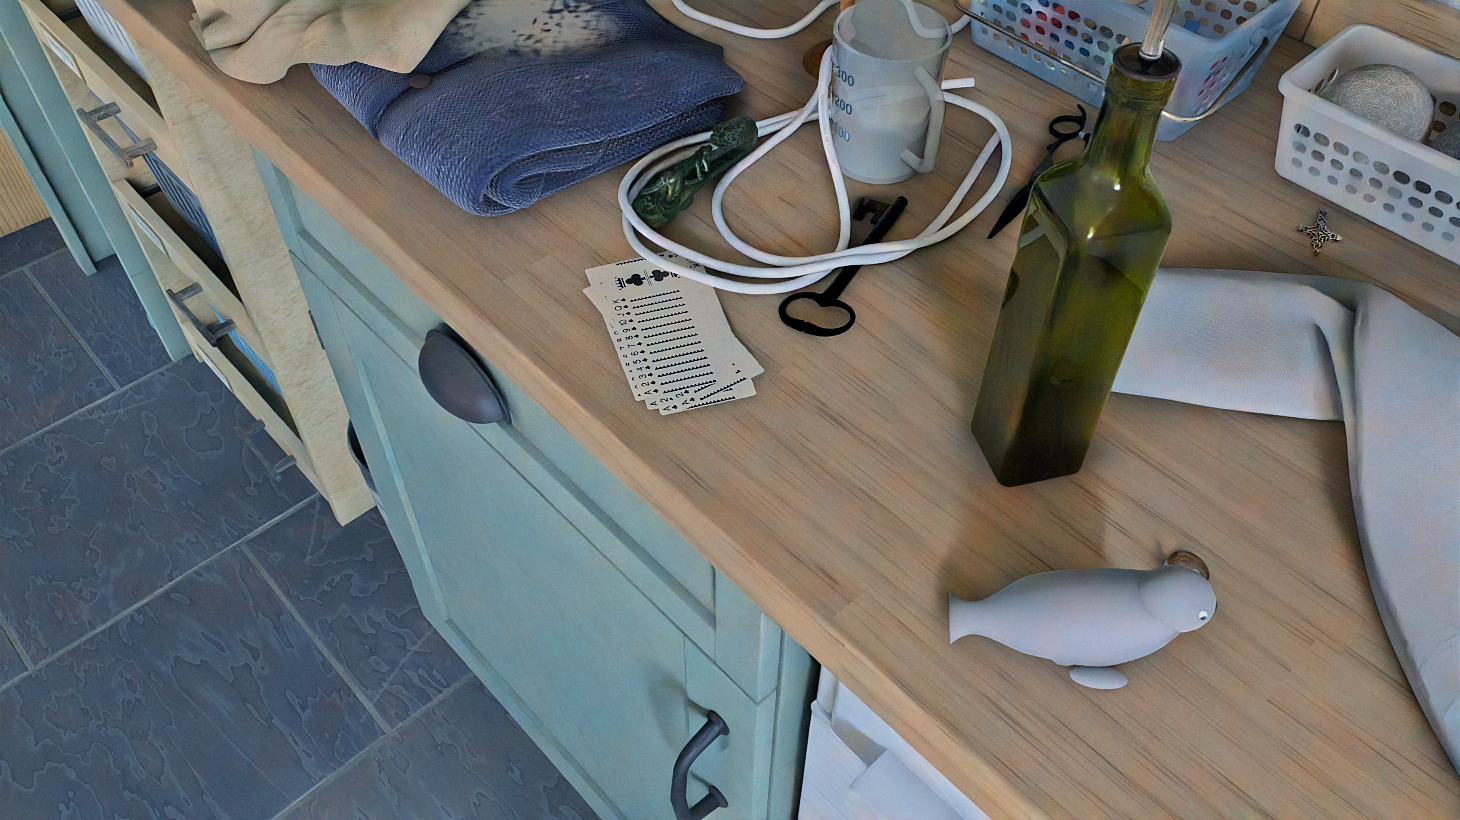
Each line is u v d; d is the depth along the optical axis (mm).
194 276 1523
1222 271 697
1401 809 486
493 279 700
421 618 1595
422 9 762
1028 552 570
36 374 1894
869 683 539
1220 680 525
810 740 774
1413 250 721
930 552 570
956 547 572
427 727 1488
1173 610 492
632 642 885
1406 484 569
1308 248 722
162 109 1158
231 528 1693
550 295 691
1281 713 514
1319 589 557
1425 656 517
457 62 784
